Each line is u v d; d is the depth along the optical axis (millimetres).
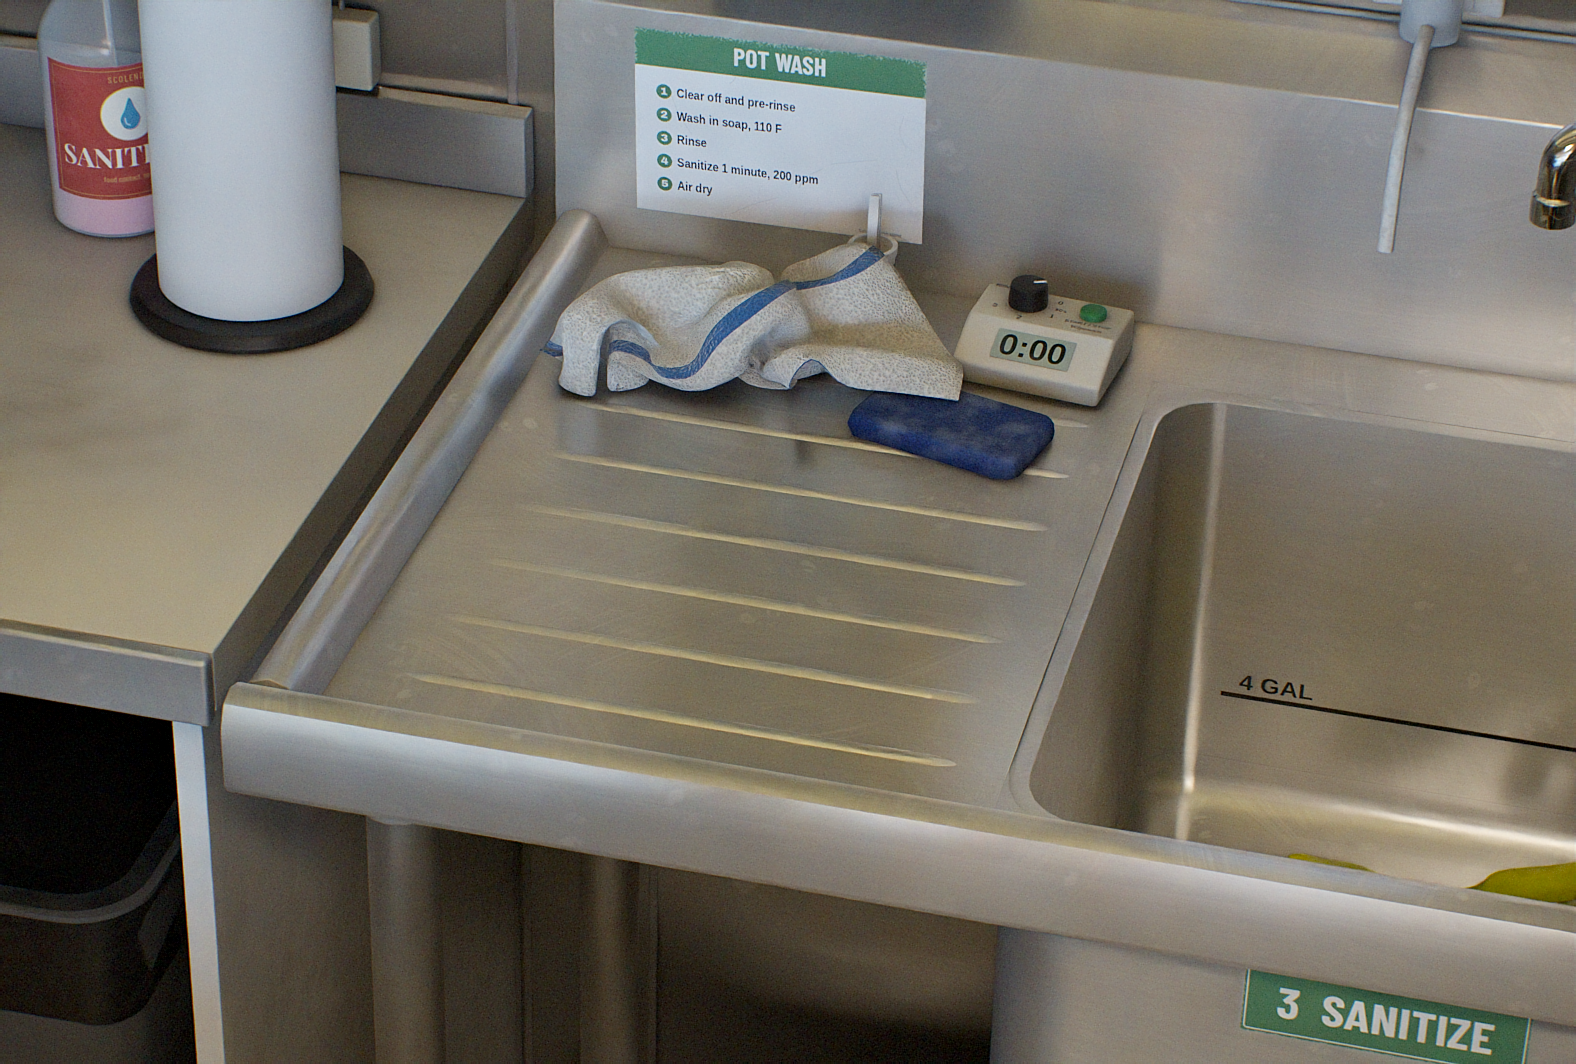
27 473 2400
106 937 2515
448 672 2243
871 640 2280
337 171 2534
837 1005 3040
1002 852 2094
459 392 2453
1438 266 2523
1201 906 2077
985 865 2098
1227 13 2510
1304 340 2574
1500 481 2495
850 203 2603
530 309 2547
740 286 2512
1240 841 2629
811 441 2462
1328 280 2548
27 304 2571
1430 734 2606
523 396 2499
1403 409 2510
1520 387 2537
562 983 3095
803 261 2564
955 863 2102
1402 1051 2148
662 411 2485
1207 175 2530
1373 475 2515
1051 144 2546
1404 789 2633
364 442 2451
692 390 2490
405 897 2297
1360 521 2535
